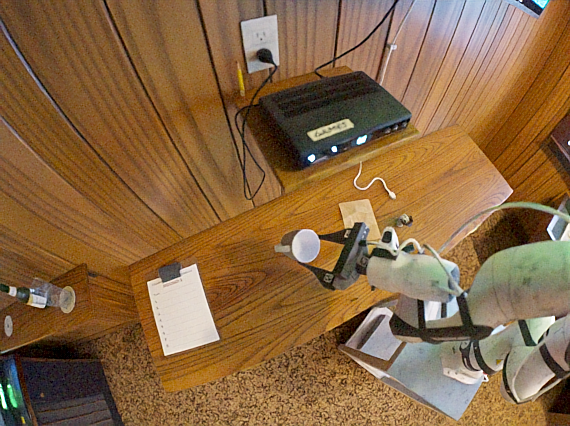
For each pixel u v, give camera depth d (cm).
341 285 49.5
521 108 126.3
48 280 60.1
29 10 11.7
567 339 17.4
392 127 37.8
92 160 40.6
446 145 105.3
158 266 80.8
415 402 119.8
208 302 74.9
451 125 113.3
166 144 49.1
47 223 44.0
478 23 50.7
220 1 28.9
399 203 90.5
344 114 36.9
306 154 33.5
